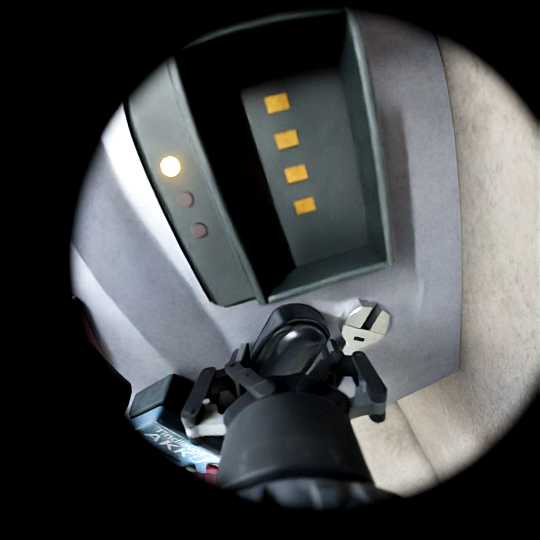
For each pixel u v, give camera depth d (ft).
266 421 0.308
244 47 0.305
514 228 0.562
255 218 0.457
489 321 0.793
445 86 0.569
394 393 1.080
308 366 0.722
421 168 0.652
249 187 0.431
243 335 0.743
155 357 0.702
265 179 0.431
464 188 0.694
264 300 0.428
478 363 0.948
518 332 0.658
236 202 0.416
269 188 0.440
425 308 0.884
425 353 1.004
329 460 0.250
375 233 0.468
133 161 0.480
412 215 0.707
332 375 0.566
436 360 1.049
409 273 0.795
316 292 0.740
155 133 0.356
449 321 0.954
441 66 0.544
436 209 0.718
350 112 0.395
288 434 0.281
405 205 0.688
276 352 0.663
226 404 0.859
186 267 0.612
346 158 0.446
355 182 0.470
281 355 0.662
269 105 0.378
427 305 0.880
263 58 0.346
